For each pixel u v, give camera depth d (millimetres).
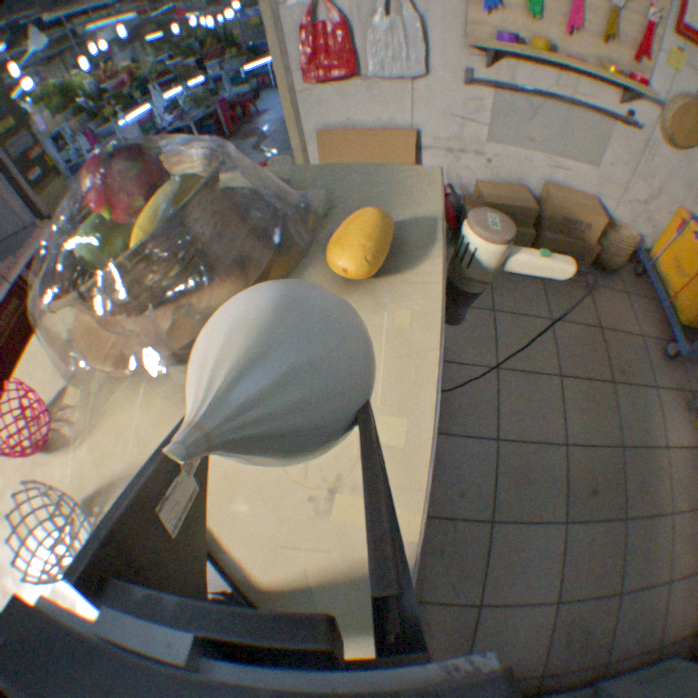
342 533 203
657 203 1031
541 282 1337
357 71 974
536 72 783
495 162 1226
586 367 1081
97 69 3474
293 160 1583
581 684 440
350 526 205
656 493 754
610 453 884
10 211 751
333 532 204
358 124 1211
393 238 363
